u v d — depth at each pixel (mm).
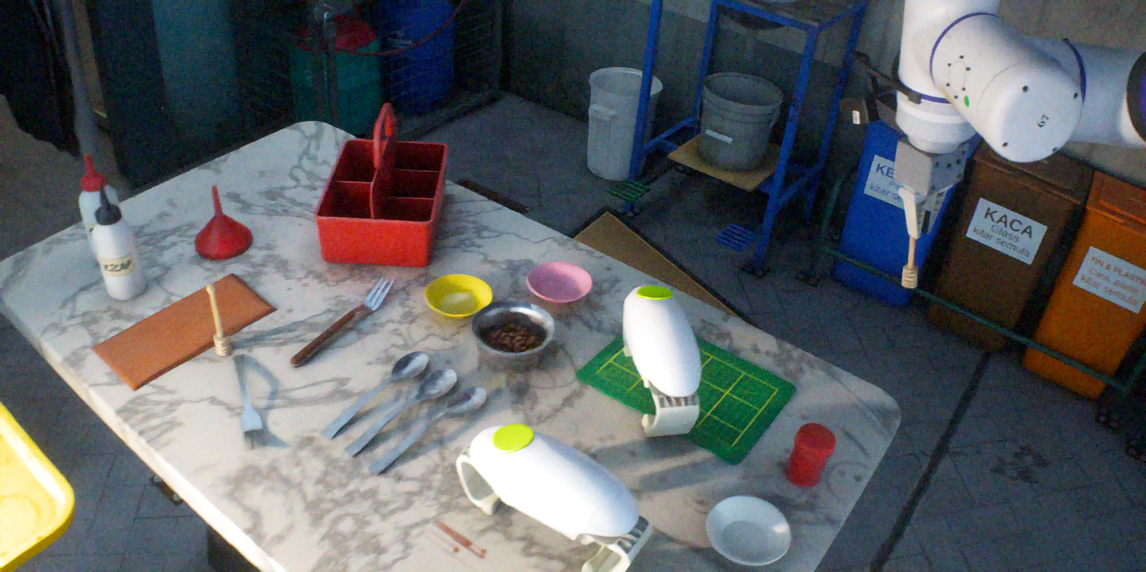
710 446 1026
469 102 3329
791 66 2743
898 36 2472
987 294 2337
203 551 1675
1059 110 703
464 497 943
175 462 942
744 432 1049
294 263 1262
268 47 2796
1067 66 729
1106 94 728
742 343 1190
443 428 1024
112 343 1086
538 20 3292
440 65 3240
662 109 3137
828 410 1093
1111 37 2075
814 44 2200
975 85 737
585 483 823
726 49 2861
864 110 991
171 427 984
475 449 878
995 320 2357
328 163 1503
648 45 2516
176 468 935
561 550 896
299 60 2862
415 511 922
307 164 1496
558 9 3209
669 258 2322
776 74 2790
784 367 1156
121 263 1125
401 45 2898
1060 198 2061
